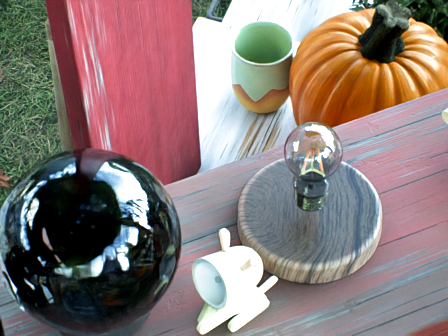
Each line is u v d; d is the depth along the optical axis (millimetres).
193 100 1373
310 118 1387
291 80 1429
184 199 1060
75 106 1058
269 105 1508
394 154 1087
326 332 968
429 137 1099
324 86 1357
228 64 1601
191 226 1041
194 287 1000
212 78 1585
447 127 1107
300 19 2002
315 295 991
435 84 1350
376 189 1062
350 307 983
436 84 1353
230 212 1050
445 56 1379
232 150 1503
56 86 1067
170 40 1232
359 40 1373
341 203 1022
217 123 1533
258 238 1001
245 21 2002
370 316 977
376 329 969
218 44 1626
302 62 1400
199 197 1061
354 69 1340
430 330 976
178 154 1375
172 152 1350
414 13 1707
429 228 1033
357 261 994
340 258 985
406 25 1309
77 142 1101
